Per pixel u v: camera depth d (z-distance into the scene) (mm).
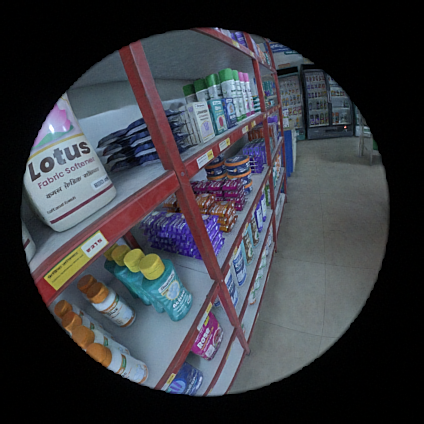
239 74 654
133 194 224
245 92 698
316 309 987
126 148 418
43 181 154
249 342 864
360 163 2389
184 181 305
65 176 172
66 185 174
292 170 2592
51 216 169
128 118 599
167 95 761
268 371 777
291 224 1744
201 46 464
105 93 507
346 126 3467
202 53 535
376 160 2315
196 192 793
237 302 723
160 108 244
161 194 259
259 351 892
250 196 801
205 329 520
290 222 1774
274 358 831
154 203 248
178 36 346
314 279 1168
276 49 3557
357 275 1056
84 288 367
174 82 793
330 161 2745
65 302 332
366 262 1102
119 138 392
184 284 478
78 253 160
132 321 404
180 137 357
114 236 196
